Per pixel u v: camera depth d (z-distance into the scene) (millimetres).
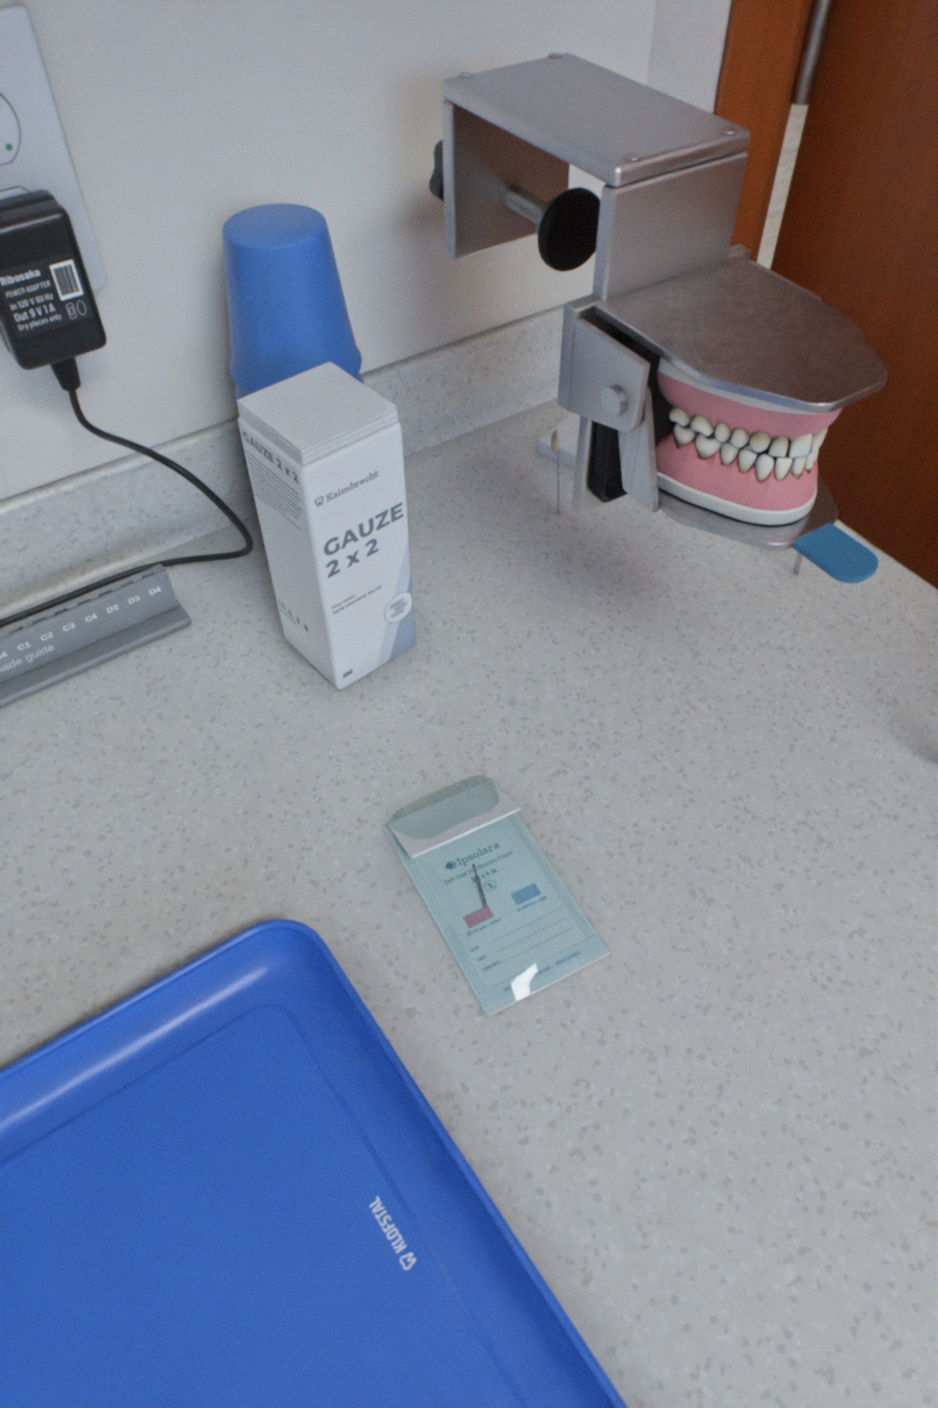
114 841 431
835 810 441
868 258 649
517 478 604
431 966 392
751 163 649
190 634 516
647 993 384
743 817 438
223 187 456
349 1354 303
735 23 568
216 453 543
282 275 427
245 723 476
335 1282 316
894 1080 361
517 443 628
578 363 388
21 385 462
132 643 505
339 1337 306
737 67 590
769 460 370
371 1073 357
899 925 403
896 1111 354
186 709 482
